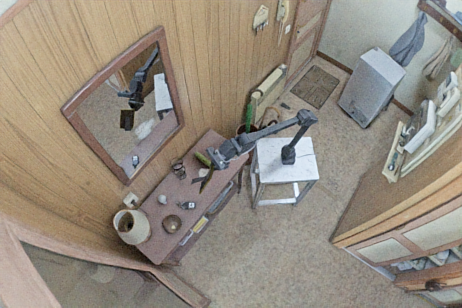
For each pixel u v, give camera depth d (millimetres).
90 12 606
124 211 1354
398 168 1529
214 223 2410
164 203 1652
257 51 1847
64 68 654
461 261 1173
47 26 499
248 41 1632
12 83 492
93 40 692
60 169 871
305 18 2283
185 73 1282
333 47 3213
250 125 2377
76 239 935
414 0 1811
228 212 2462
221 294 2101
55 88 665
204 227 2199
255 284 2148
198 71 1372
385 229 1490
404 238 1450
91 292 610
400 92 2941
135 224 1272
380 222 1491
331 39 3128
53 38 546
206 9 1079
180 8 940
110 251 1270
